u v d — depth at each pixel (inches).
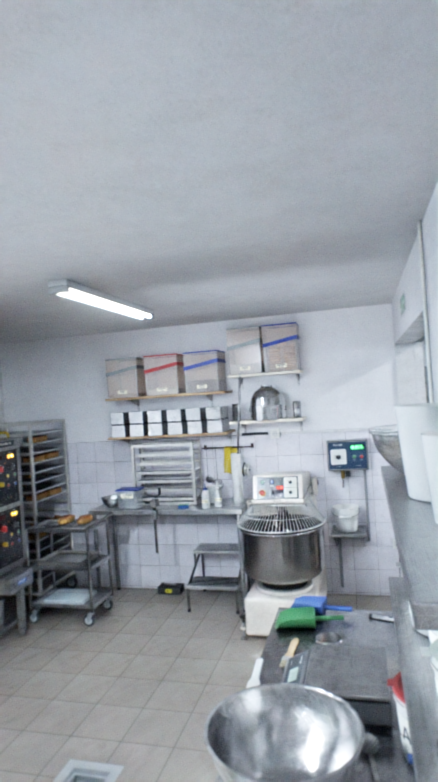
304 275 122.84
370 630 79.59
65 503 207.98
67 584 204.55
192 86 44.52
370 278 131.69
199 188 66.67
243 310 169.63
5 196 65.01
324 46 40.46
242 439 189.45
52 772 103.00
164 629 162.92
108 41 38.23
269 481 158.33
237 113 49.33
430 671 38.78
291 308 172.35
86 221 76.00
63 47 38.55
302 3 35.77
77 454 206.38
